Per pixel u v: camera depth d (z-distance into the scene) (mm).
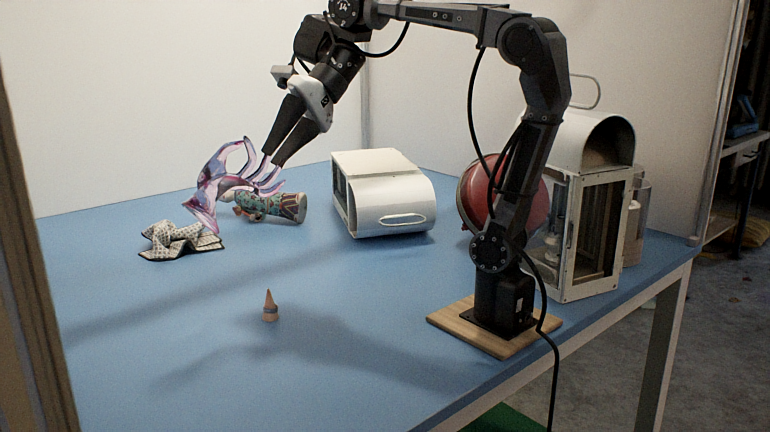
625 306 1018
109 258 1115
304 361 784
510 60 711
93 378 747
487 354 800
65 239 1209
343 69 852
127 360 786
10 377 448
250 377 749
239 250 1152
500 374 763
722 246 3467
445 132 1662
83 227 1278
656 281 1089
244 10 1544
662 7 1143
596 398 2098
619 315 1009
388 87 1802
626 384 2177
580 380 2202
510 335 822
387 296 964
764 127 4081
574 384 2178
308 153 1800
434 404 697
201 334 850
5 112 322
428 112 1696
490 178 736
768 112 4047
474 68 797
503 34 706
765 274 3092
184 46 1461
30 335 360
